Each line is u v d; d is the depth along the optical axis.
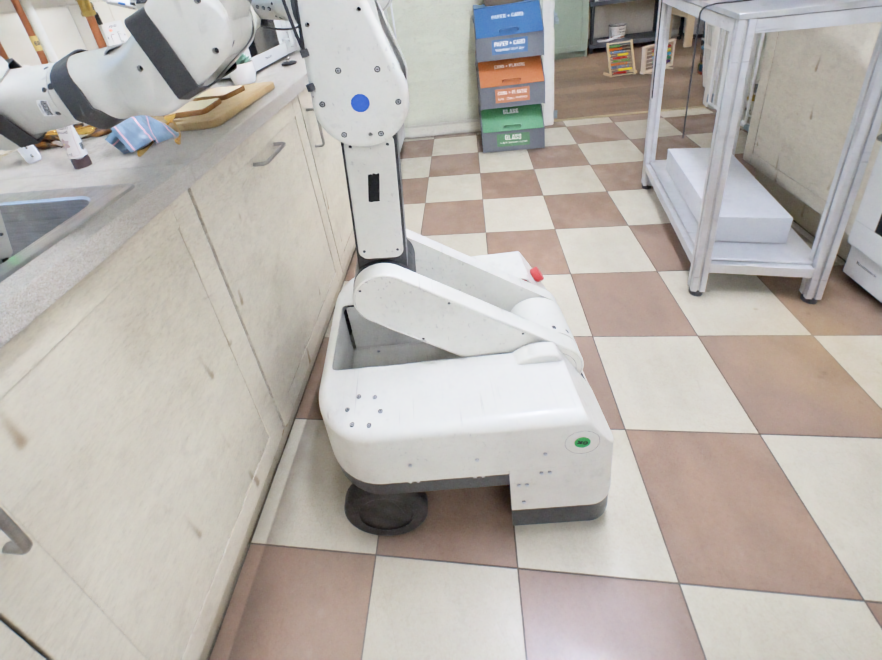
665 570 0.853
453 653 0.796
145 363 0.670
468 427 0.796
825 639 0.743
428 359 1.131
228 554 0.827
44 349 0.517
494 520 0.972
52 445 0.521
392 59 0.657
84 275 0.554
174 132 0.943
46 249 0.554
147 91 0.469
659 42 1.802
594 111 3.121
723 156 1.243
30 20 1.098
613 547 0.897
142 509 0.643
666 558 0.869
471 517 0.984
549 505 0.882
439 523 0.983
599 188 2.168
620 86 3.531
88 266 0.561
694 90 3.192
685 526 0.910
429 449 0.815
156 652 0.647
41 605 0.491
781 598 0.794
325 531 1.003
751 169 2.111
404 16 2.848
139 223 0.651
